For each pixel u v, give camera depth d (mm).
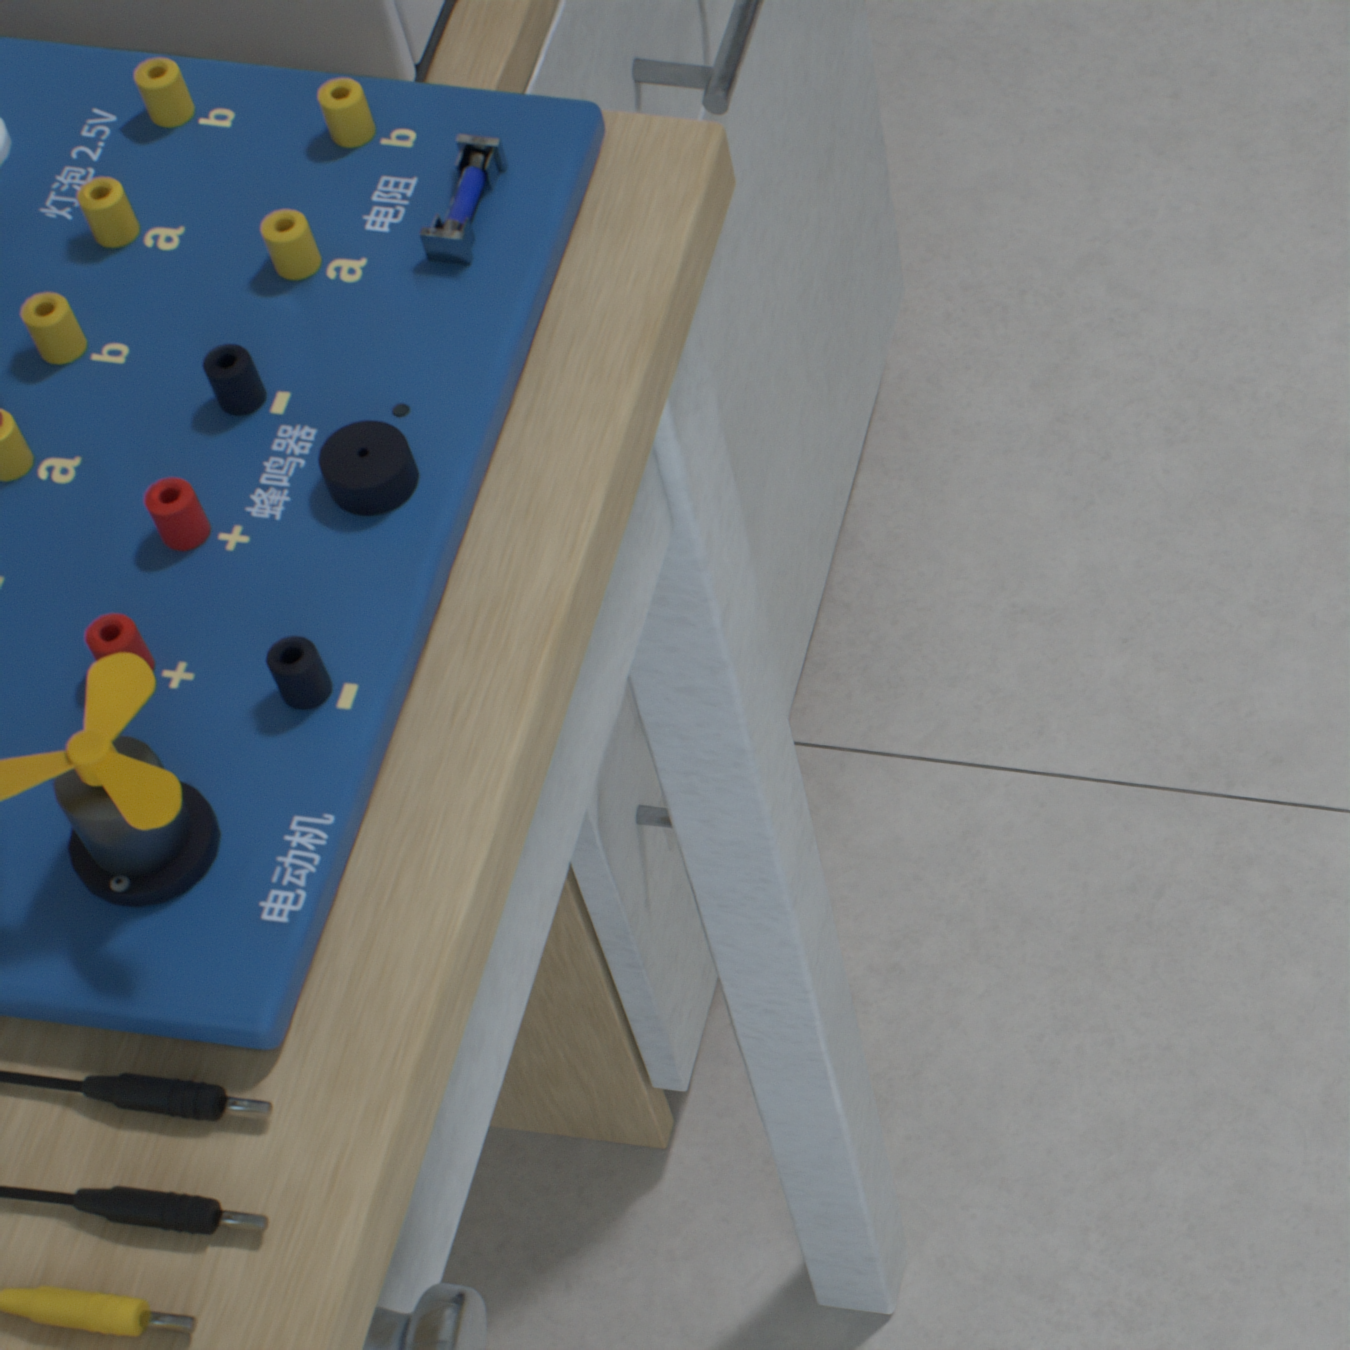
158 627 714
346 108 786
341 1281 644
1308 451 1726
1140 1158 1487
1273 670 1644
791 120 1397
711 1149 1486
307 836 683
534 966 816
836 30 1462
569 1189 1474
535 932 813
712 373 1315
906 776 1604
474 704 723
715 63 1147
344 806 689
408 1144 672
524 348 770
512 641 733
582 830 1227
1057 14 1911
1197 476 1715
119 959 666
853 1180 1307
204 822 678
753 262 1361
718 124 827
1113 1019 1528
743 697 988
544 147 798
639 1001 1355
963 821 1590
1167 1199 1475
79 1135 661
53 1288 634
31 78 809
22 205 785
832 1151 1284
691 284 812
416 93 808
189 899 674
